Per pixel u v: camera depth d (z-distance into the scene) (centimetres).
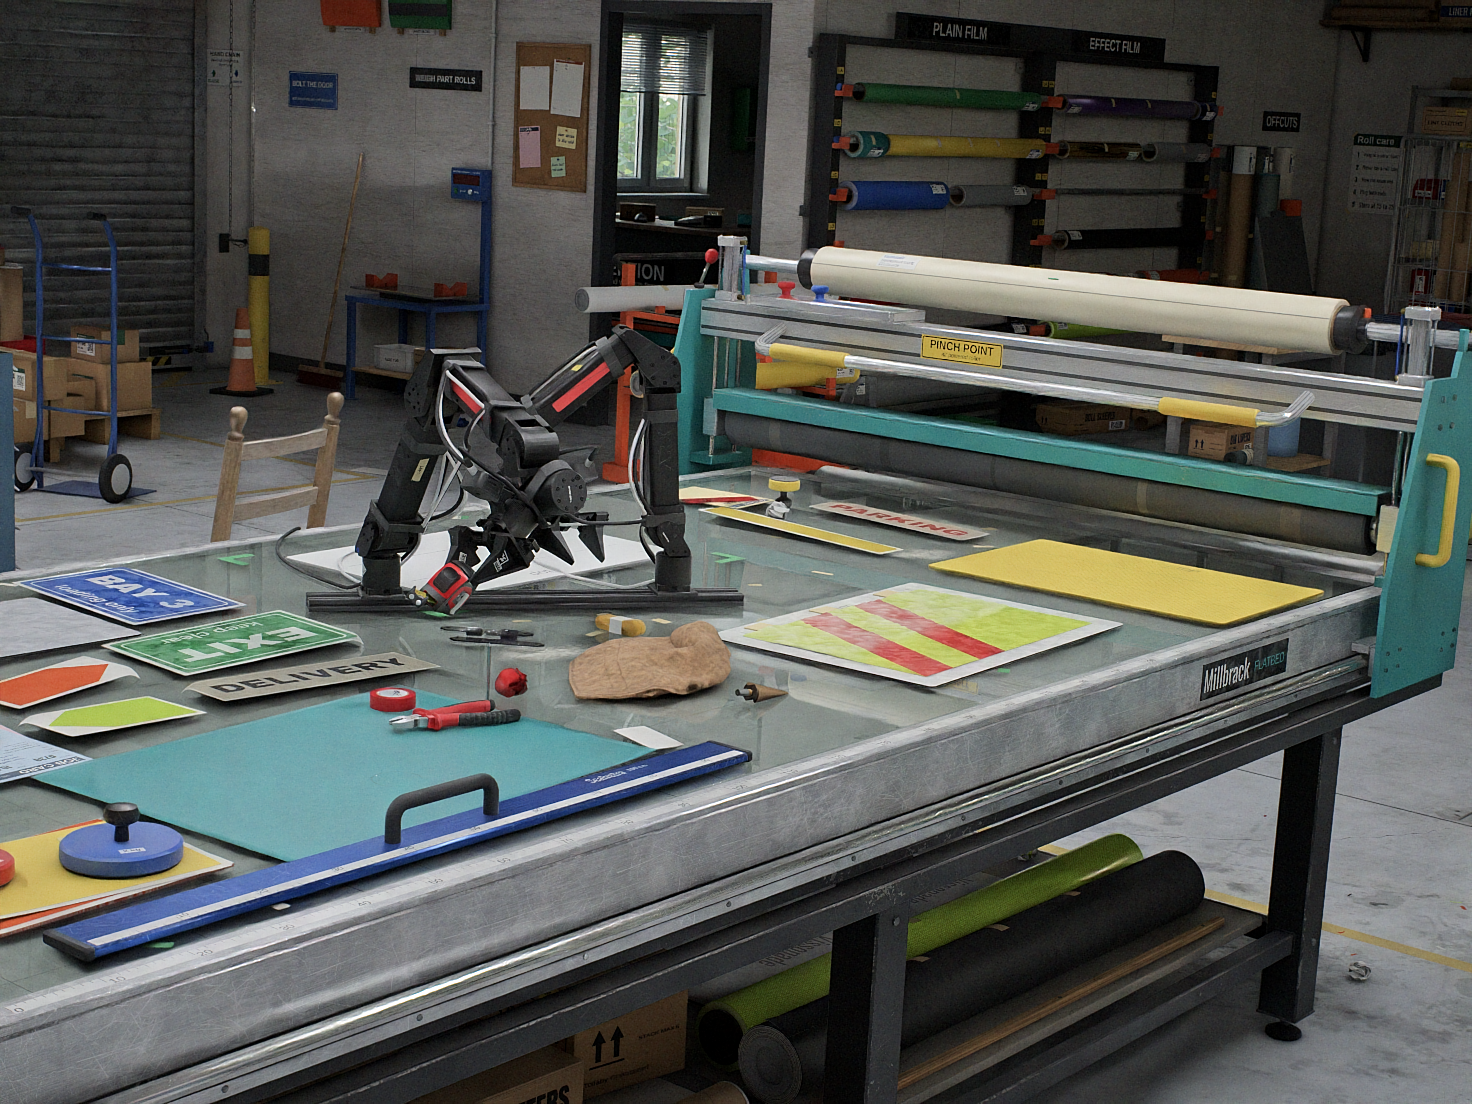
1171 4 1316.6
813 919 288.1
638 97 1611.4
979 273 475.2
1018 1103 366.2
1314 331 428.4
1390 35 1463.6
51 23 1219.1
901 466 482.6
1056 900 407.2
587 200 1174.8
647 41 1590.0
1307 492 422.2
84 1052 209.8
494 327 1229.0
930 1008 367.7
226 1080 218.4
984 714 322.6
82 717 295.0
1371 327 425.1
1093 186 1284.1
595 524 367.0
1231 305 439.1
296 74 1304.8
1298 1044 442.0
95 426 1060.1
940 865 309.1
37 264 919.1
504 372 1228.4
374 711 308.0
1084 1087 417.6
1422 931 507.5
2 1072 203.2
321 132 1298.0
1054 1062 373.7
